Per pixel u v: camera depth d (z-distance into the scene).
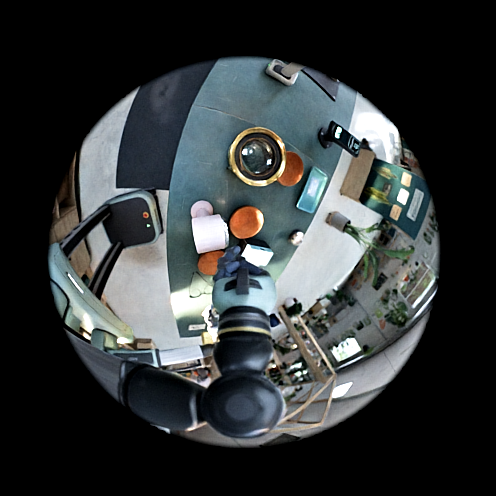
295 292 3.531
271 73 0.129
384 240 4.255
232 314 0.119
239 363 0.074
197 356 0.436
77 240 0.310
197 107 0.188
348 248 3.352
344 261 3.898
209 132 0.251
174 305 0.630
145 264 1.338
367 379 2.102
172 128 0.653
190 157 0.280
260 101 0.215
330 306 7.008
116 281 1.266
